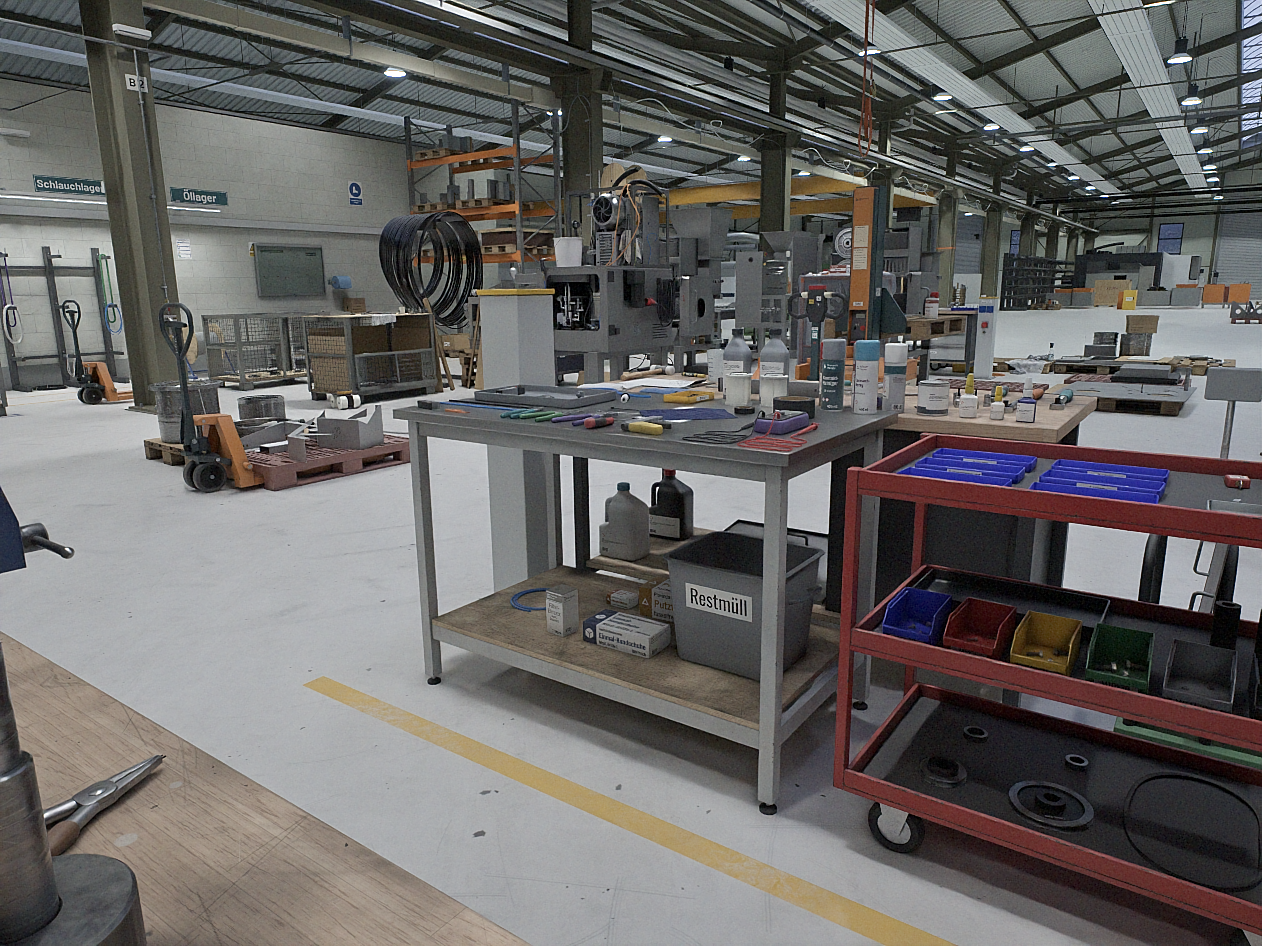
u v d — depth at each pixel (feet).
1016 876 5.885
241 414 22.641
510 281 34.888
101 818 1.964
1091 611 6.326
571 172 47.785
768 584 6.215
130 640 10.084
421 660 9.441
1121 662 5.471
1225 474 5.773
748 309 43.041
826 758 7.384
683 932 5.411
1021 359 40.665
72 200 36.538
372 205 50.978
